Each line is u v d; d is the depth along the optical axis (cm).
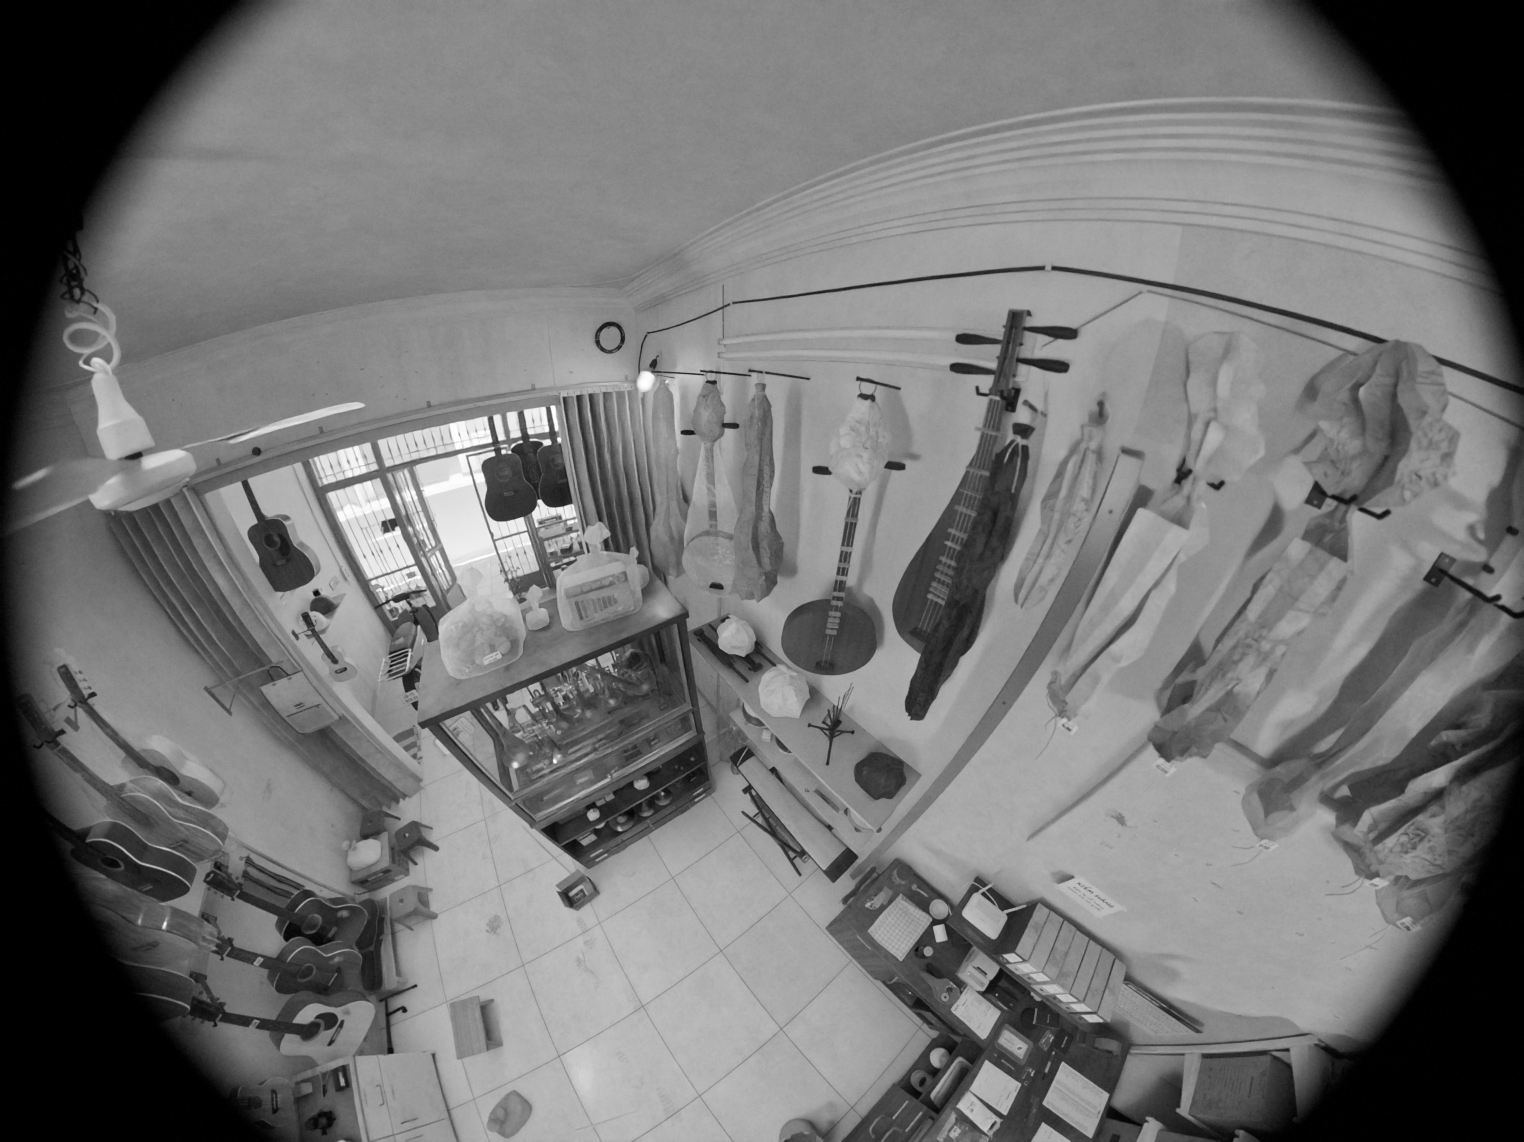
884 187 63.1
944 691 110.9
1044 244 50.8
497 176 50.1
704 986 135.5
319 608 194.3
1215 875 41.8
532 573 465.3
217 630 84.5
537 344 175.8
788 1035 112.9
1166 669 55.7
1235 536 40.7
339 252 52.9
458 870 165.1
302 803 114.9
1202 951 39.9
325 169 24.5
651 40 24.2
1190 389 36.1
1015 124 34.5
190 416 58.2
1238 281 27.7
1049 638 71.2
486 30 15.5
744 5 19.7
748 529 125.5
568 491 248.5
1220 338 30.3
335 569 254.1
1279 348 26.4
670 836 220.7
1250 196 18.9
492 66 21.5
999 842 104.6
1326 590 20.8
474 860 175.0
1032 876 94.2
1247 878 34.9
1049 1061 57.7
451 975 106.3
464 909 144.1
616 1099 74.1
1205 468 37.4
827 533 133.8
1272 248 21.0
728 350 140.9
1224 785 42.9
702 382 168.2
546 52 22.3
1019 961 73.7
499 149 41.1
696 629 209.3
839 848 174.1
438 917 133.3
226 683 85.0
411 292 106.9
